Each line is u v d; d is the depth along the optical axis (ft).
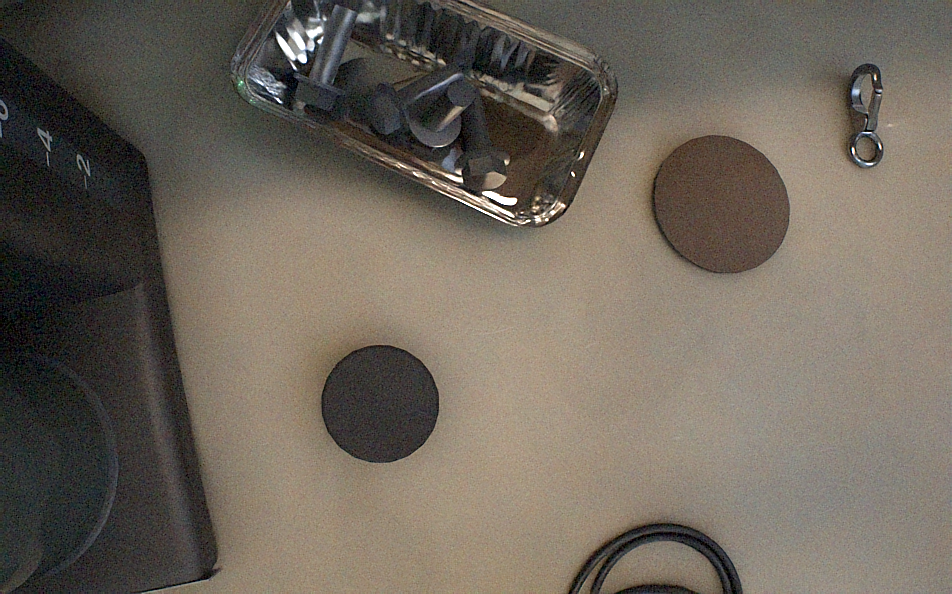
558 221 1.393
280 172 1.418
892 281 1.362
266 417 1.303
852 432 1.290
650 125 1.442
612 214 1.396
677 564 1.236
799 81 1.469
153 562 1.111
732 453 1.284
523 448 1.290
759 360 1.326
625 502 1.265
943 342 1.331
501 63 1.384
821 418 1.298
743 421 1.298
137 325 1.207
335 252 1.378
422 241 1.384
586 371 1.323
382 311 1.351
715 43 1.489
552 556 1.242
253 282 1.364
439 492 1.271
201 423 1.300
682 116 1.447
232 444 1.291
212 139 1.435
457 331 1.342
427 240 1.384
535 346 1.335
